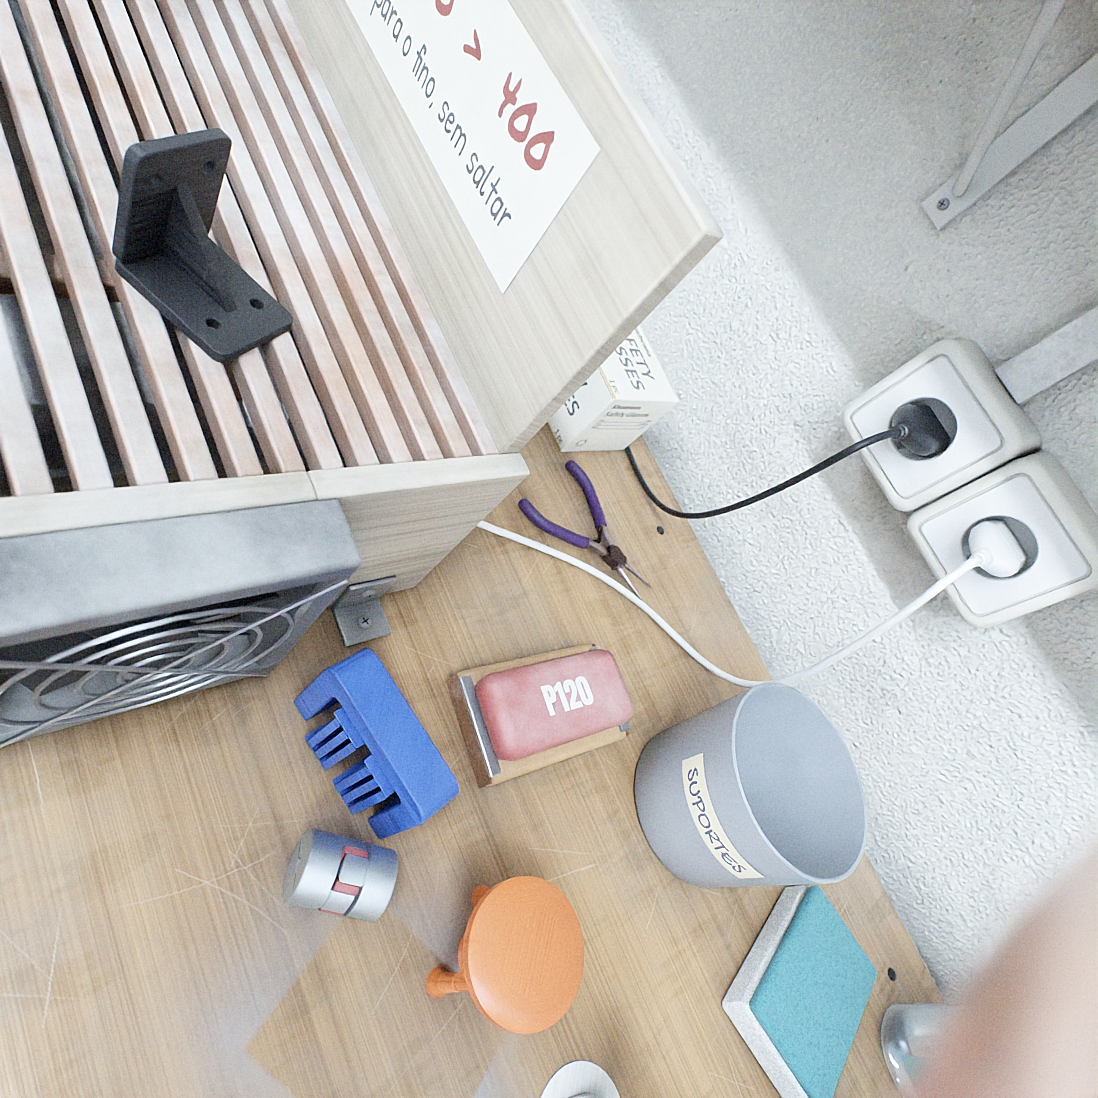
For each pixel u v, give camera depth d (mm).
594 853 392
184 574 207
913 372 427
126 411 221
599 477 551
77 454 206
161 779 291
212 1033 263
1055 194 398
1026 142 398
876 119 459
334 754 315
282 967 285
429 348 320
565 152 252
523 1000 286
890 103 451
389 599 392
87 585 191
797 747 441
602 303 252
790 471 545
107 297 256
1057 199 398
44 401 312
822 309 505
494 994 280
